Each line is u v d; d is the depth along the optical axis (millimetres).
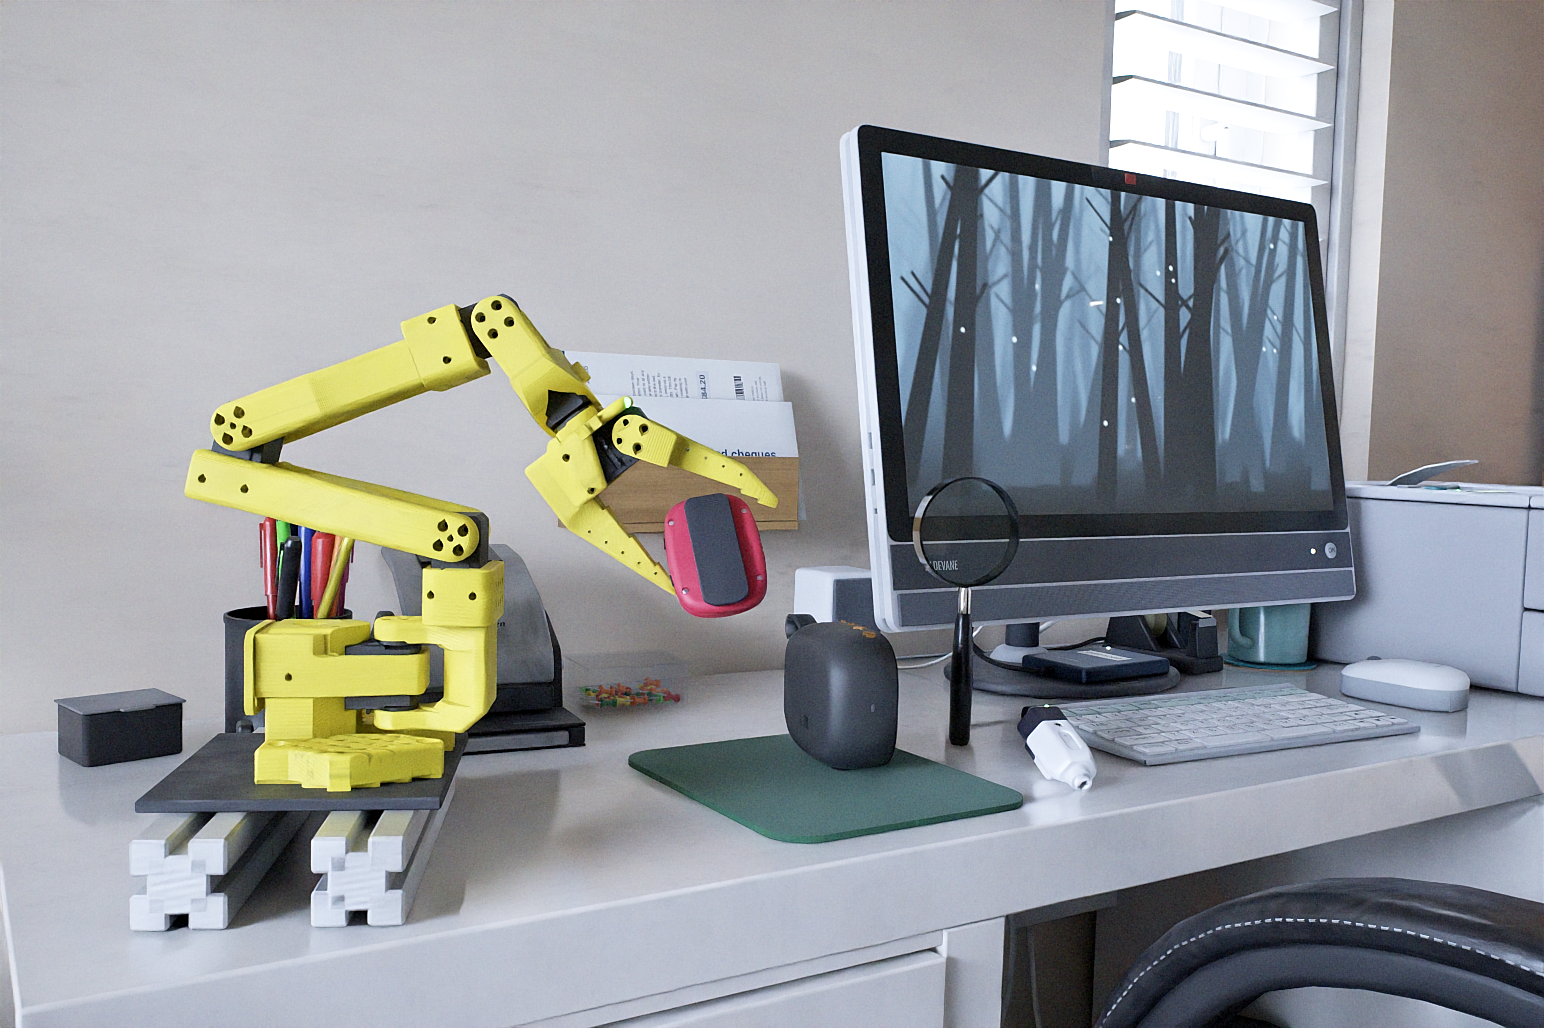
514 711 934
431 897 626
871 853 709
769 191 1236
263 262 1006
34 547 939
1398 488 1303
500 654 922
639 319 1175
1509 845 1104
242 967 541
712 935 656
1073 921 1515
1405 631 1296
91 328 948
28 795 774
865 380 1018
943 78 1334
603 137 1145
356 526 649
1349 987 618
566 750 916
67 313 939
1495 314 1878
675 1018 649
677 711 1051
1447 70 1778
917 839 736
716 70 1198
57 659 951
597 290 1152
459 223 1083
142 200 959
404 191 1058
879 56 1291
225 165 987
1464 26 1792
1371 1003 1212
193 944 563
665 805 789
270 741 653
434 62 1064
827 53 1259
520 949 602
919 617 1002
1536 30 1883
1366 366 1746
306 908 608
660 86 1170
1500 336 1888
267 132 1001
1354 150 1752
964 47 1345
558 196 1127
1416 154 1755
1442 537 1264
